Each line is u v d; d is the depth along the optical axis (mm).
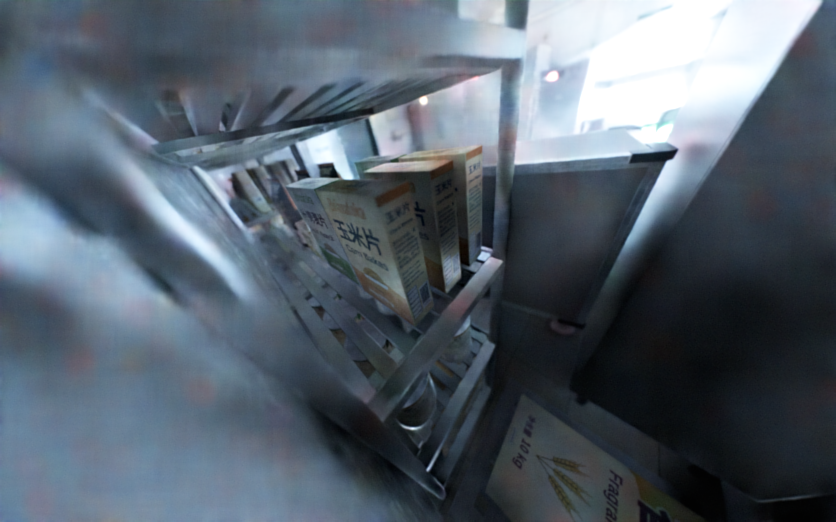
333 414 203
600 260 849
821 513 481
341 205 312
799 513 515
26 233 100
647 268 491
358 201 265
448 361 698
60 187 69
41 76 64
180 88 113
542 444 614
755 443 527
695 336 495
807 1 262
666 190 559
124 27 68
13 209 102
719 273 413
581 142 875
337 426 354
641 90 2829
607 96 3067
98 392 82
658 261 469
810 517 495
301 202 476
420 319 392
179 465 90
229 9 83
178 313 166
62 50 63
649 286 506
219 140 359
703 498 702
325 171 845
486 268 481
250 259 958
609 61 2886
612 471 545
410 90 448
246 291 120
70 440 67
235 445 126
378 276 372
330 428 312
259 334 128
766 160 316
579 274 932
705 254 413
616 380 719
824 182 295
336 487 203
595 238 812
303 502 146
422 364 324
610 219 750
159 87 106
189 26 77
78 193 71
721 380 506
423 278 360
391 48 138
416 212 360
